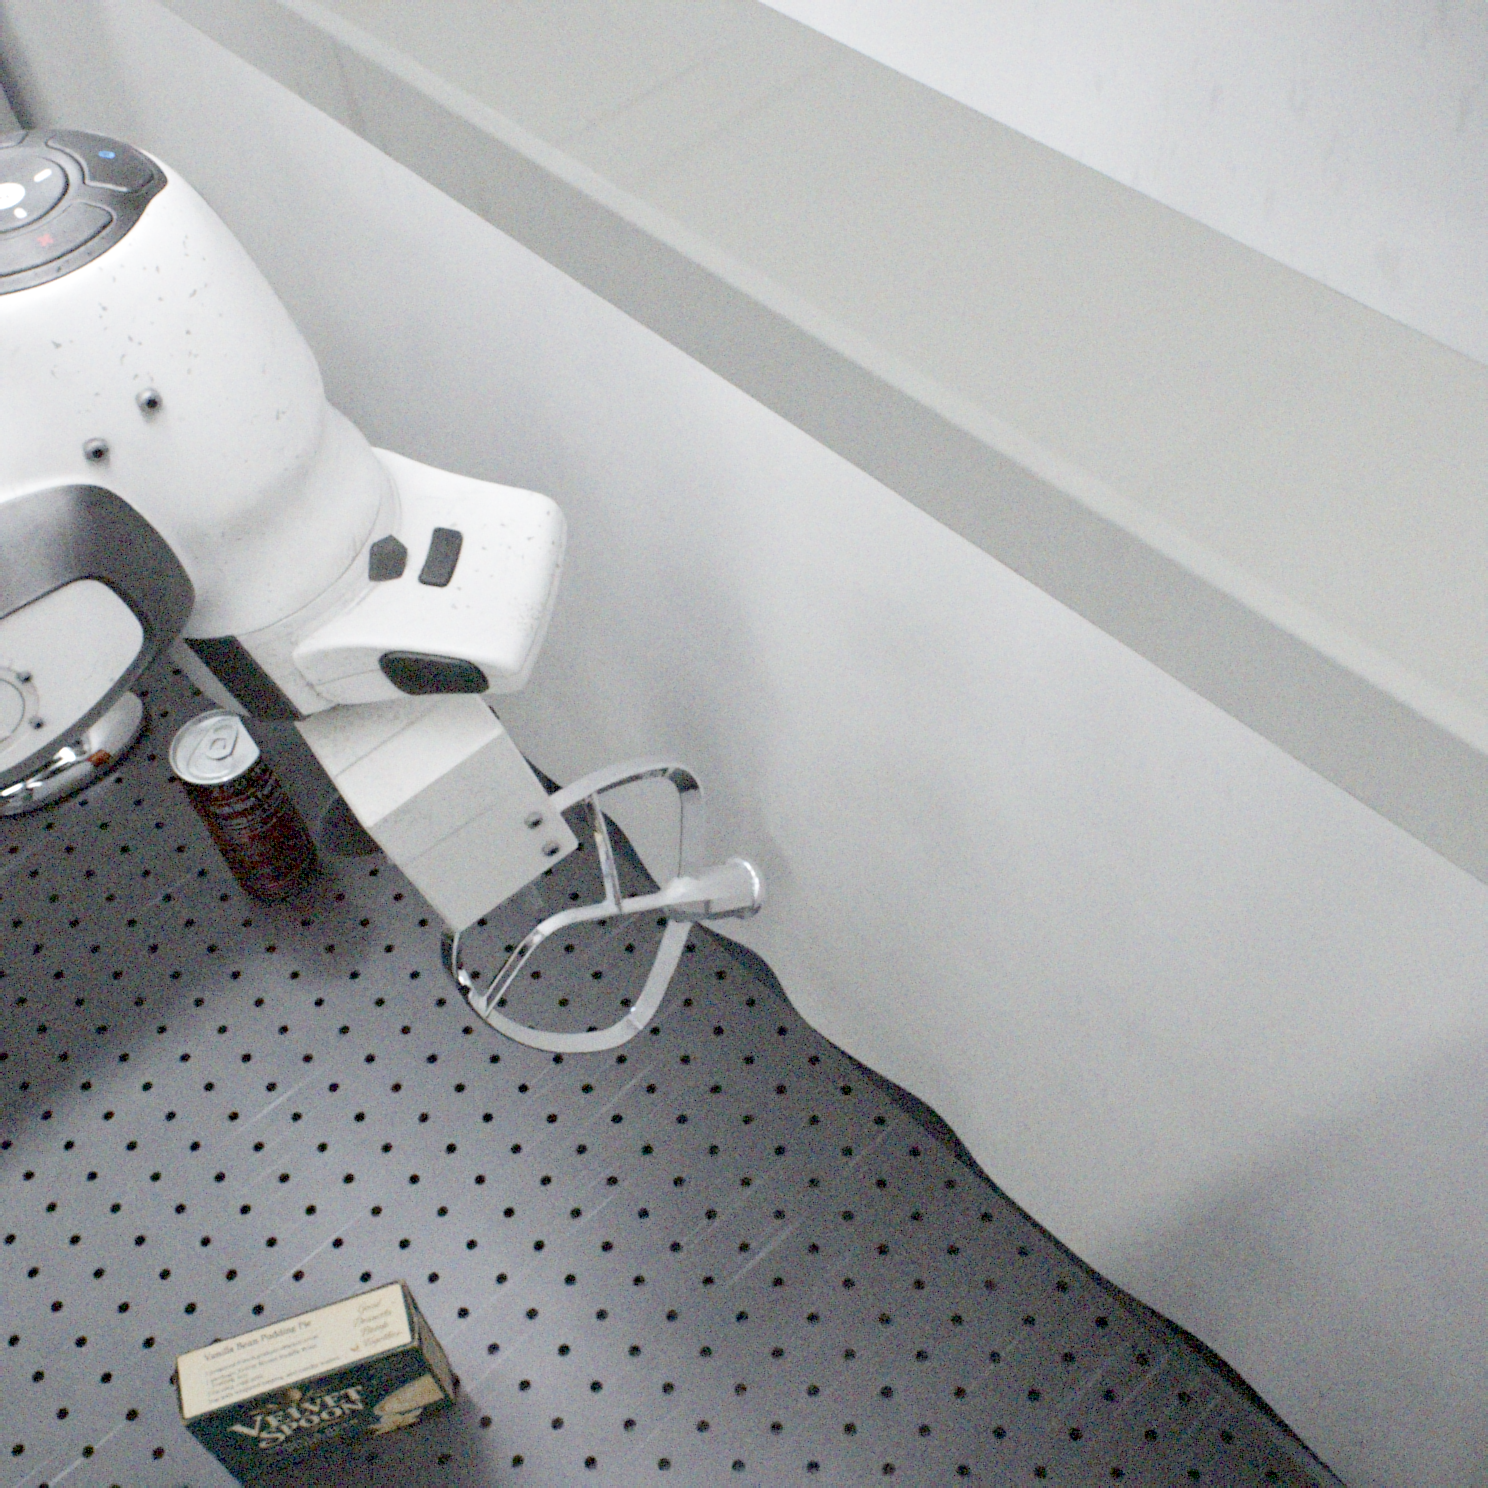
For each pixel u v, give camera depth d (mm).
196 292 426
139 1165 944
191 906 1047
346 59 195
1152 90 403
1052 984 717
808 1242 893
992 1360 862
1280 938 576
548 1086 957
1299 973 582
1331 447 142
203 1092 969
